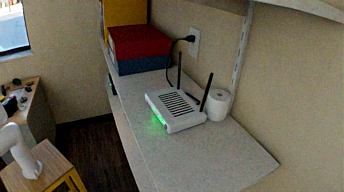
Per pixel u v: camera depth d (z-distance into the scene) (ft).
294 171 1.385
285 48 1.318
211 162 1.494
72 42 5.281
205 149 1.615
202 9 2.222
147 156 1.516
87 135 6.569
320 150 1.140
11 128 2.084
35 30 4.541
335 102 1.000
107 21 3.426
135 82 2.531
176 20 2.910
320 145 1.139
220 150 1.609
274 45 1.412
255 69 1.668
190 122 1.781
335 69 0.966
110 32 2.871
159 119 1.869
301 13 1.108
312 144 1.207
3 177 2.323
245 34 1.620
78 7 4.825
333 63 0.972
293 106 1.346
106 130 6.891
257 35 1.555
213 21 2.085
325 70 1.039
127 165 5.650
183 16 2.684
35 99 4.649
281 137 1.500
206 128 1.847
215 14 2.021
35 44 4.740
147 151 1.562
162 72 2.825
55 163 2.829
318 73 1.095
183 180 1.340
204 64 2.449
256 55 1.621
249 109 1.839
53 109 6.073
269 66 1.509
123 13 3.485
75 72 5.815
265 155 1.557
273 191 1.634
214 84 2.331
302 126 1.284
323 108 1.095
